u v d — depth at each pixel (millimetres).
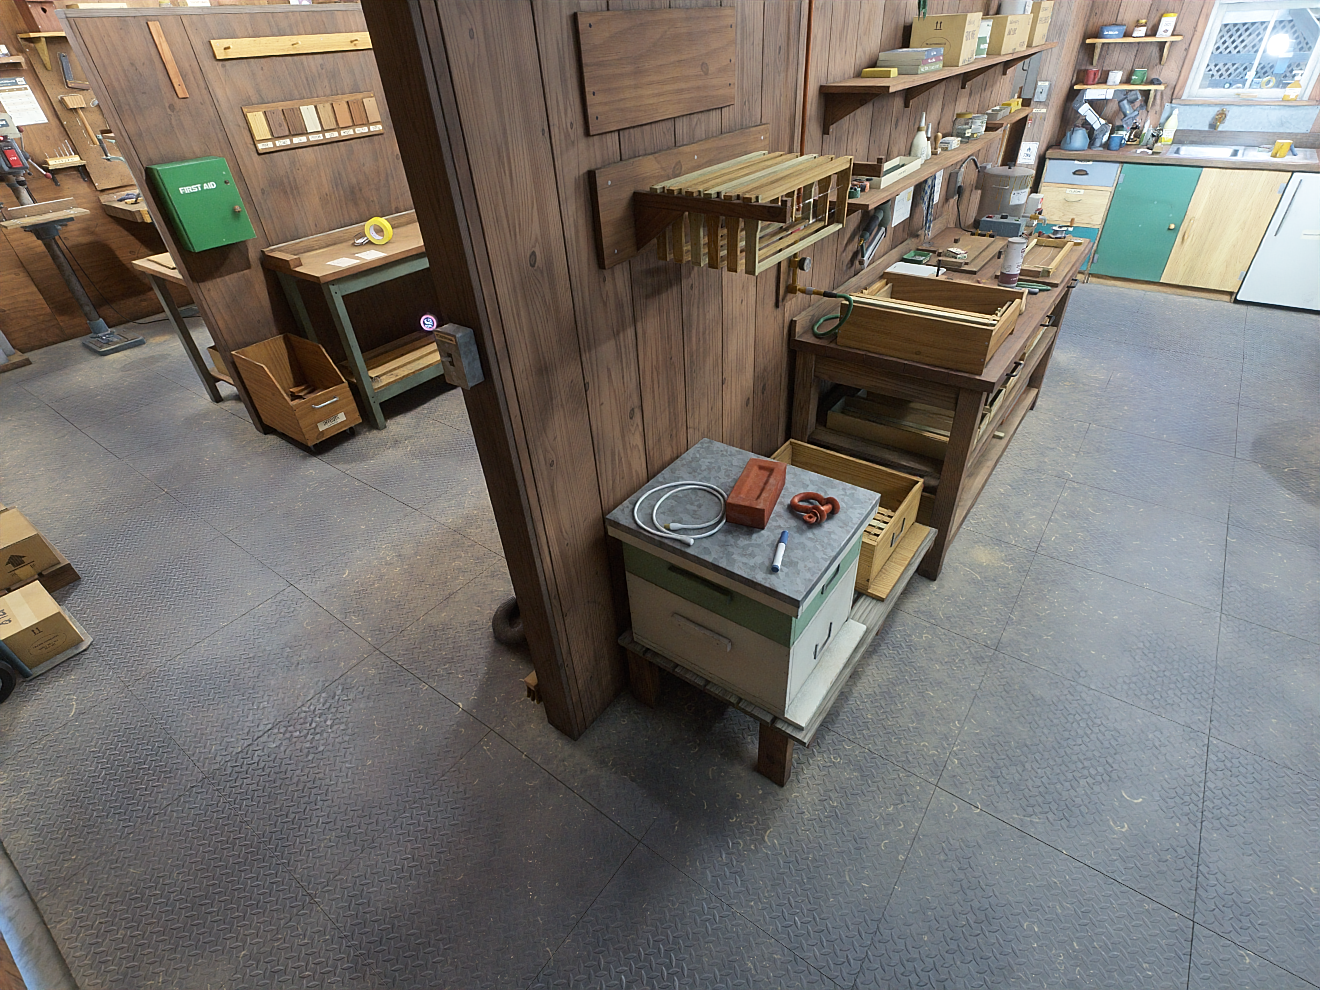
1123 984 1474
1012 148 5715
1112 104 4896
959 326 2006
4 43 4387
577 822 1833
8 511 2765
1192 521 2747
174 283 5557
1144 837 1729
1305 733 1947
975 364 2035
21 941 1665
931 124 2859
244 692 2256
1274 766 1869
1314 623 2279
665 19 1377
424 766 1995
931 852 1723
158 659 2396
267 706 2203
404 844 1806
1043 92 4553
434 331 1276
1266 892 1610
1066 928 1568
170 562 2846
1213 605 2367
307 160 3467
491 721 2114
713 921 1616
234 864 1783
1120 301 4751
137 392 4281
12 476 3495
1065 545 2664
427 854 1781
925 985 1490
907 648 2275
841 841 1757
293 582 2703
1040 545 2671
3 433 3901
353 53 3485
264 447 3619
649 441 1845
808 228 1644
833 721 2055
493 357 1300
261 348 3529
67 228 4917
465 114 1091
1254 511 2781
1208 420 3384
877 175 1574
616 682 2131
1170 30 4442
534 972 1546
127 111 2839
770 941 1575
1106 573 2524
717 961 1547
